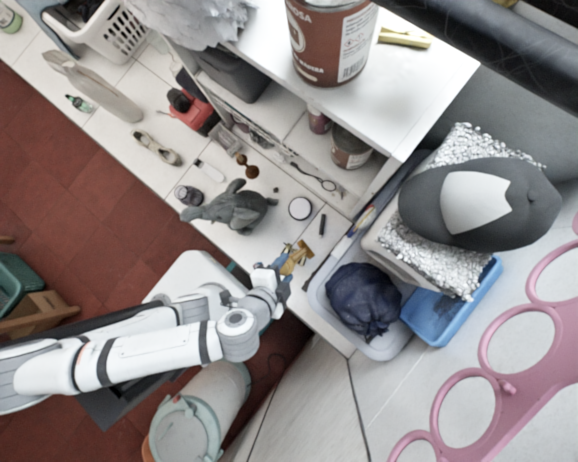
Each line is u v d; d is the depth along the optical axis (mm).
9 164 2311
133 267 2048
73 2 1015
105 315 740
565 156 484
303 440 777
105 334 563
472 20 69
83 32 937
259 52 396
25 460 1977
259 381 1828
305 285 897
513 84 438
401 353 628
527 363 340
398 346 627
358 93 369
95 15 937
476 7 69
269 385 1816
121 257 2071
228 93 712
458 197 366
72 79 861
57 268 2131
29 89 2379
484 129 556
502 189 335
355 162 587
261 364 1840
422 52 364
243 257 989
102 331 566
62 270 2123
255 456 1077
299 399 1081
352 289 554
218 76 642
